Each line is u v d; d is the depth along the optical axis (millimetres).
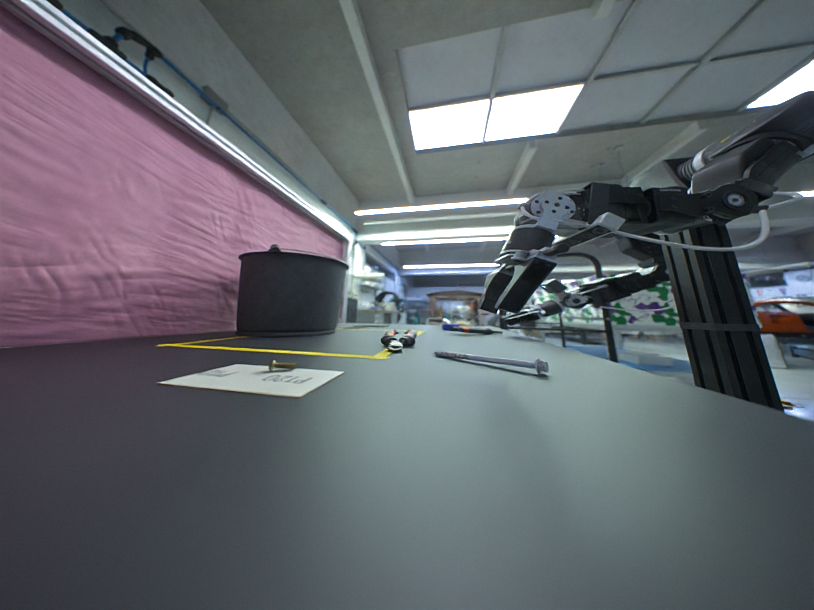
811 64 2527
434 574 52
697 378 431
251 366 239
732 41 2331
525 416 133
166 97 493
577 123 3351
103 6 1440
